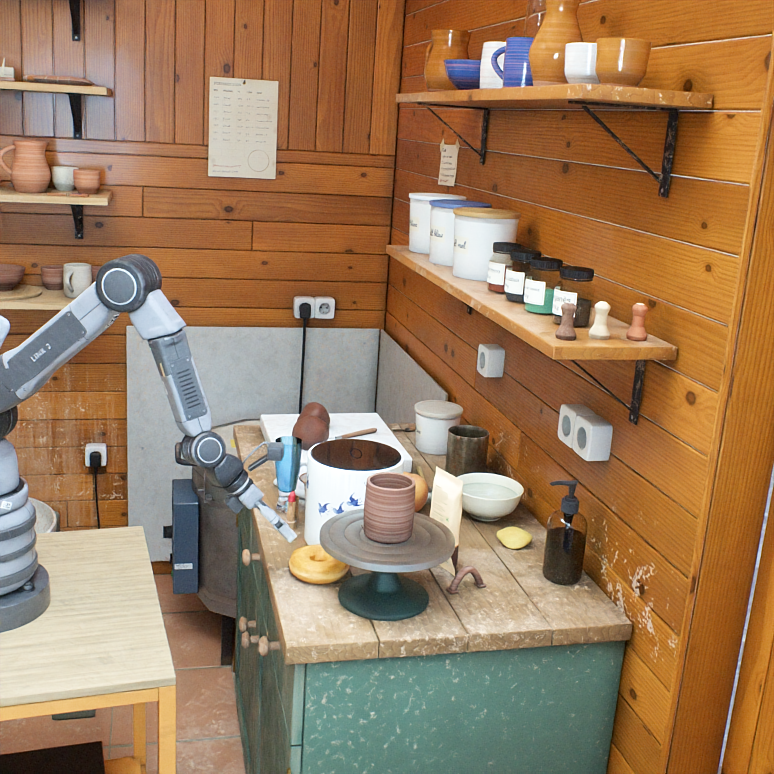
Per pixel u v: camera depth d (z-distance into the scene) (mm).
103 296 1428
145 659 1510
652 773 1471
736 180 1260
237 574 2439
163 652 1533
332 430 2267
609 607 1573
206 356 3085
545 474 1884
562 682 1542
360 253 3135
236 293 3074
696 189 1354
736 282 1263
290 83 2943
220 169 2950
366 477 1632
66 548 1868
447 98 1852
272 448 1517
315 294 3134
